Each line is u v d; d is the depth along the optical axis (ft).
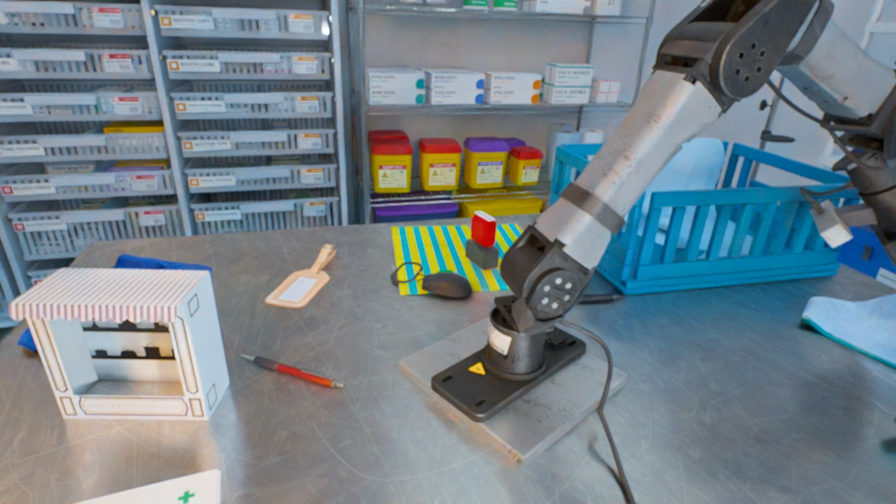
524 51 8.686
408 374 1.820
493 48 8.528
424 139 7.815
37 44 6.802
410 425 1.621
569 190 1.641
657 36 9.205
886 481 1.476
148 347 1.707
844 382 1.895
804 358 2.028
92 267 2.528
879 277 5.658
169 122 6.306
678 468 1.498
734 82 1.446
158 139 6.993
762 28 1.400
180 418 1.603
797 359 2.020
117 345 1.701
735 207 3.333
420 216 7.905
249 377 1.807
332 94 6.889
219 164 8.053
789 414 1.726
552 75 7.550
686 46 1.511
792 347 2.096
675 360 1.987
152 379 1.764
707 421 1.682
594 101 7.959
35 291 1.434
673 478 1.464
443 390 1.663
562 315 1.648
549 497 1.391
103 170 6.910
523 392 1.693
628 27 8.991
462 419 1.637
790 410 1.744
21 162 6.703
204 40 7.294
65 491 1.352
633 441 1.590
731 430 1.648
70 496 1.339
